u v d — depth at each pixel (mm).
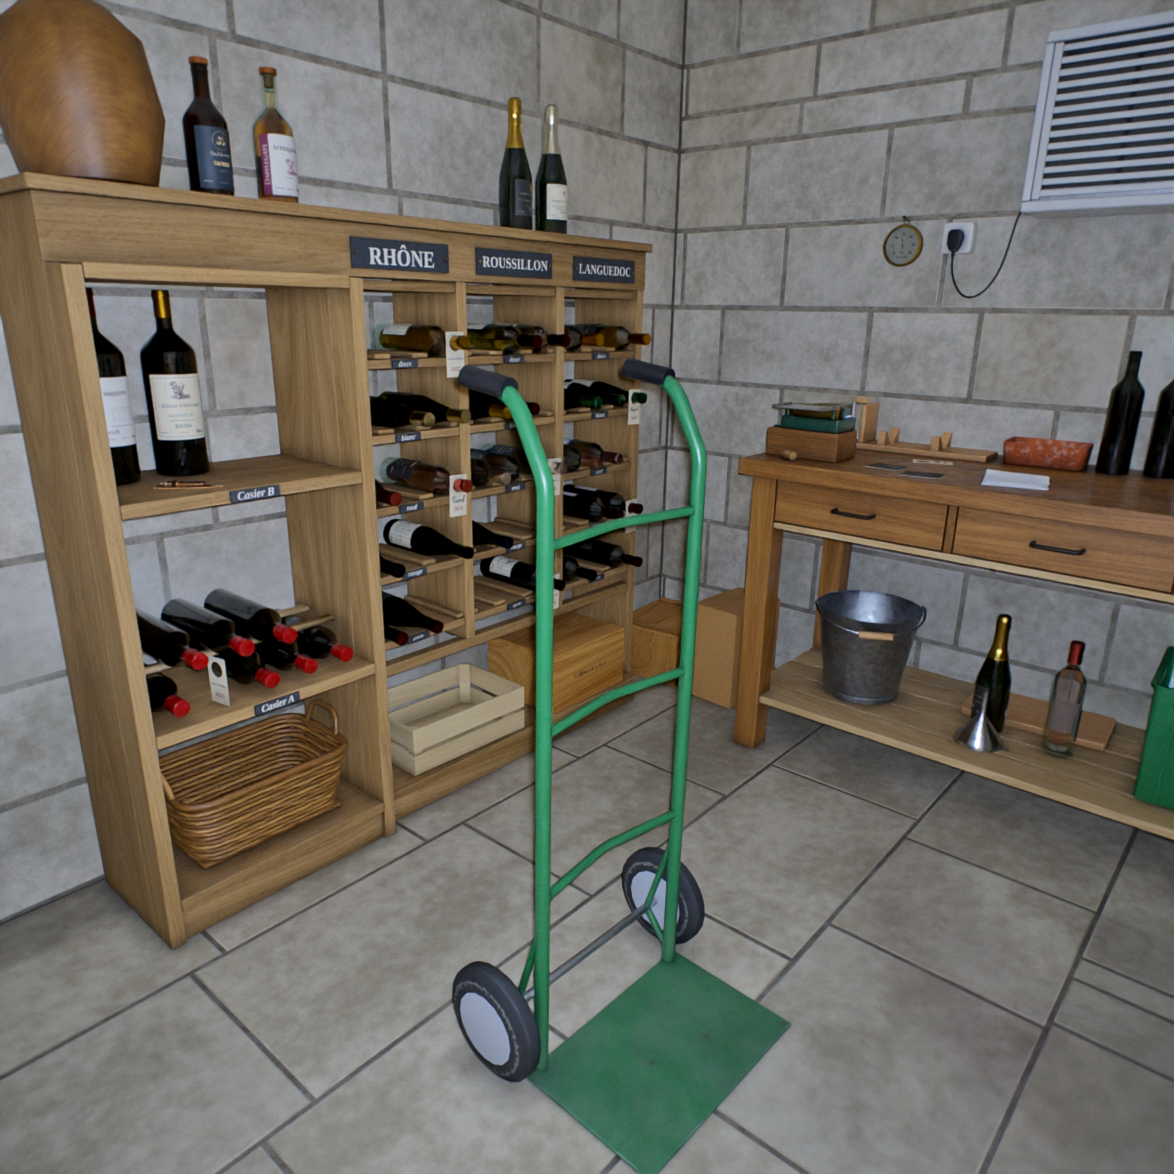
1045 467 2242
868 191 2544
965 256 2413
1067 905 1896
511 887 1924
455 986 1460
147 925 1787
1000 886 1956
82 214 1395
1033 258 2306
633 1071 1454
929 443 2593
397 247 1848
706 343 3014
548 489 1136
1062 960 1733
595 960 1712
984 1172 1302
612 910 1856
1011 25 2222
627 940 1768
